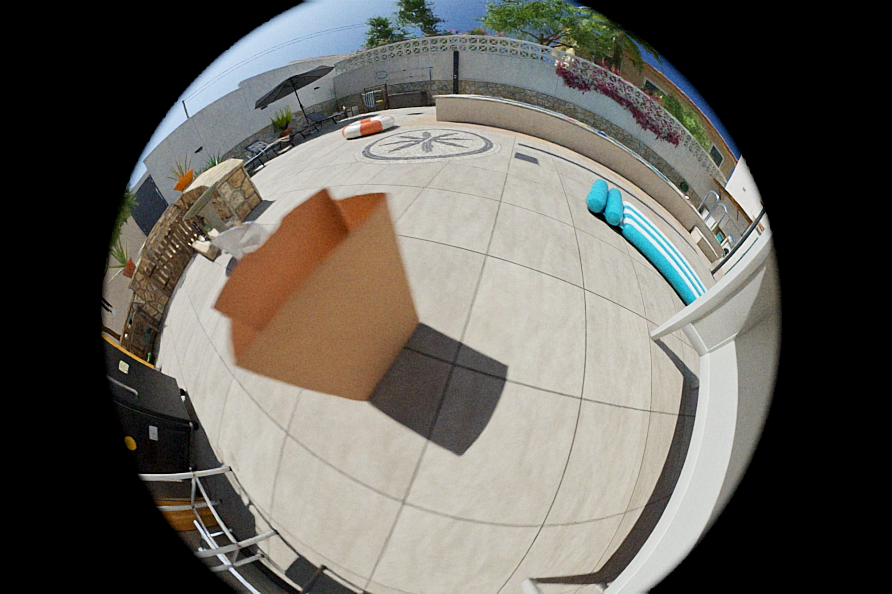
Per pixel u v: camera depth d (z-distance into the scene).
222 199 0.771
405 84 3.272
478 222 0.835
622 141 2.514
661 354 0.530
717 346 0.217
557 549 0.252
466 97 1.644
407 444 0.465
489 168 1.137
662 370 0.497
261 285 0.262
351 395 0.416
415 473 0.428
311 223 0.301
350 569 0.223
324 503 0.356
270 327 0.155
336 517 0.337
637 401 0.462
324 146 1.920
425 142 1.460
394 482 0.413
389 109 4.039
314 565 0.193
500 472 0.423
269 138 3.280
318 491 0.374
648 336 0.574
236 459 0.355
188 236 0.934
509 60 1.889
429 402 0.518
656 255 0.710
